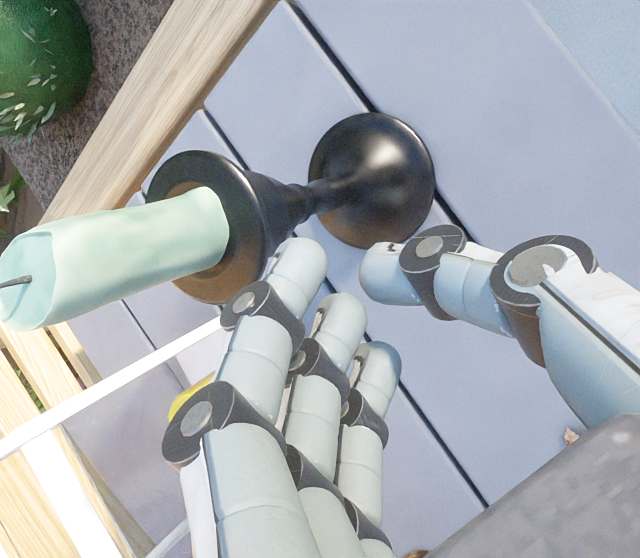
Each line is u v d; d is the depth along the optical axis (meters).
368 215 0.305
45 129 0.774
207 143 0.380
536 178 0.274
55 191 0.803
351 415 0.109
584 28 0.688
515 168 0.278
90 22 0.669
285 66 0.330
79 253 0.115
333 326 0.109
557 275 0.075
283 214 0.187
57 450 0.217
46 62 0.590
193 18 0.535
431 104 0.291
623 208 0.257
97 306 0.124
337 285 0.356
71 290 0.113
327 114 0.325
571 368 0.065
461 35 0.273
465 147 0.288
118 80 0.672
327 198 0.247
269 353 0.084
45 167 0.799
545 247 0.081
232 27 0.514
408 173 0.298
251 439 0.066
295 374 0.101
